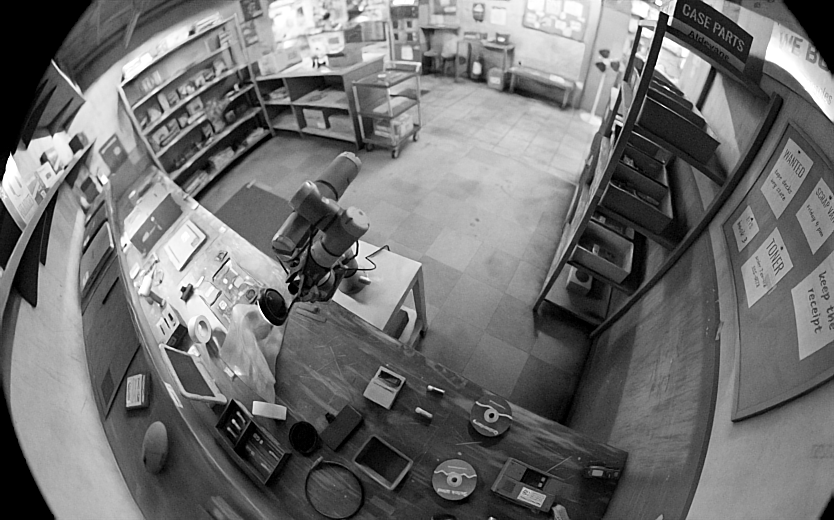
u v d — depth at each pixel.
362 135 2.507
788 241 0.252
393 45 3.711
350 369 0.822
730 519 0.157
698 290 0.663
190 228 1.145
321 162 2.627
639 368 0.884
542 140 2.821
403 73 2.124
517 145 2.733
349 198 2.301
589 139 2.930
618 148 0.736
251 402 0.749
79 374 0.234
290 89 2.387
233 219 2.253
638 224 0.936
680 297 0.774
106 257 0.458
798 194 0.206
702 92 0.718
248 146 2.795
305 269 0.588
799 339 0.181
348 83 2.057
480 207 2.215
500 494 0.609
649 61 0.451
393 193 2.315
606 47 2.442
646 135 0.658
